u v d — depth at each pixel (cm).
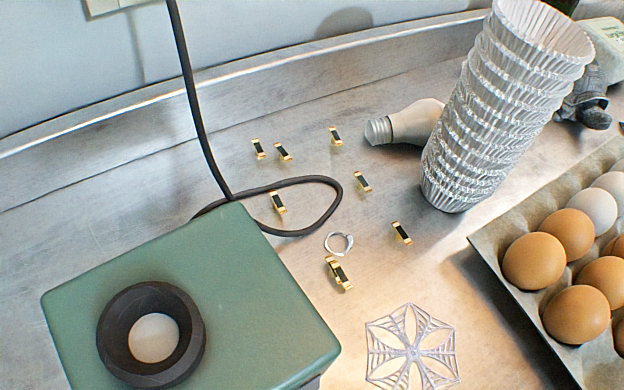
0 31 22.6
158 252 21.3
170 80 31.5
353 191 34.6
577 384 24.2
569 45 23.1
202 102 33.0
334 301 28.8
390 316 28.4
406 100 42.4
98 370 17.4
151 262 21.0
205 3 30.3
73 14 24.9
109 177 32.6
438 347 27.5
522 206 32.5
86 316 18.8
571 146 42.2
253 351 19.0
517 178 38.0
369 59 40.0
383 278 30.3
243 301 20.4
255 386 18.1
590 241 28.0
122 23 27.7
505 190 36.9
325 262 30.5
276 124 38.1
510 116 24.1
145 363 17.3
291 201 33.3
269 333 19.6
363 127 39.2
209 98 33.1
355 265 30.7
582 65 20.3
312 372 19.1
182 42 18.7
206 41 33.2
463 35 45.2
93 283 19.8
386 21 42.9
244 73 33.1
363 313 28.5
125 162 33.3
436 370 26.6
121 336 17.8
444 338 28.0
